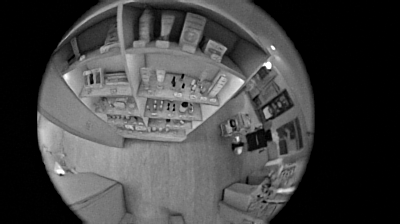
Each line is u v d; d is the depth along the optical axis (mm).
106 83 456
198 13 152
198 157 1703
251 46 201
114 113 673
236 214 535
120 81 461
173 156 1624
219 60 268
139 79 467
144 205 999
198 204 1174
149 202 1064
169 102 843
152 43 248
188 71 584
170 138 1381
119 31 123
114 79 441
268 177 780
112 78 435
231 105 2700
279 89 1652
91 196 304
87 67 357
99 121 756
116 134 1226
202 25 162
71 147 944
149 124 1009
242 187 1039
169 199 1178
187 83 586
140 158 1470
